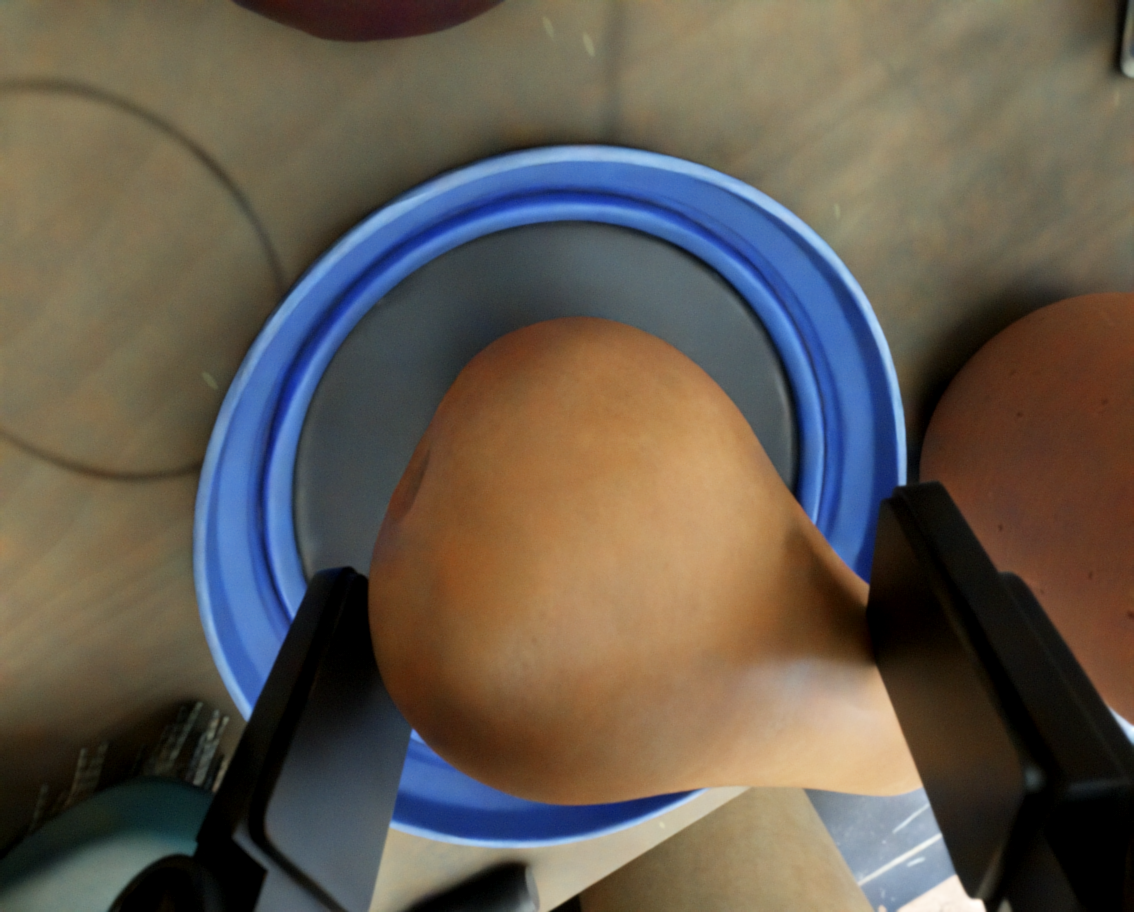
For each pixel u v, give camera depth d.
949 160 0.164
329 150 0.135
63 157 0.126
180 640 0.175
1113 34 0.160
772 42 0.144
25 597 0.161
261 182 0.135
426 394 0.155
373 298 0.138
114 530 0.158
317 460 0.158
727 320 0.165
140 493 0.156
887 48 0.150
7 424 0.143
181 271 0.138
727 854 1.072
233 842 0.068
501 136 0.140
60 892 0.138
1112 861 0.054
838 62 0.149
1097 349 0.143
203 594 0.132
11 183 0.126
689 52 0.141
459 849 0.233
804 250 0.138
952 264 0.177
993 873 0.067
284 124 0.131
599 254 0.151
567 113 0.141
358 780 0.090
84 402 0.145
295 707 0.080
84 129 0.125
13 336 0.137
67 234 0.131
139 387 0.146
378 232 0.123
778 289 0.157
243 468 0.140
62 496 0.152
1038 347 0.156
